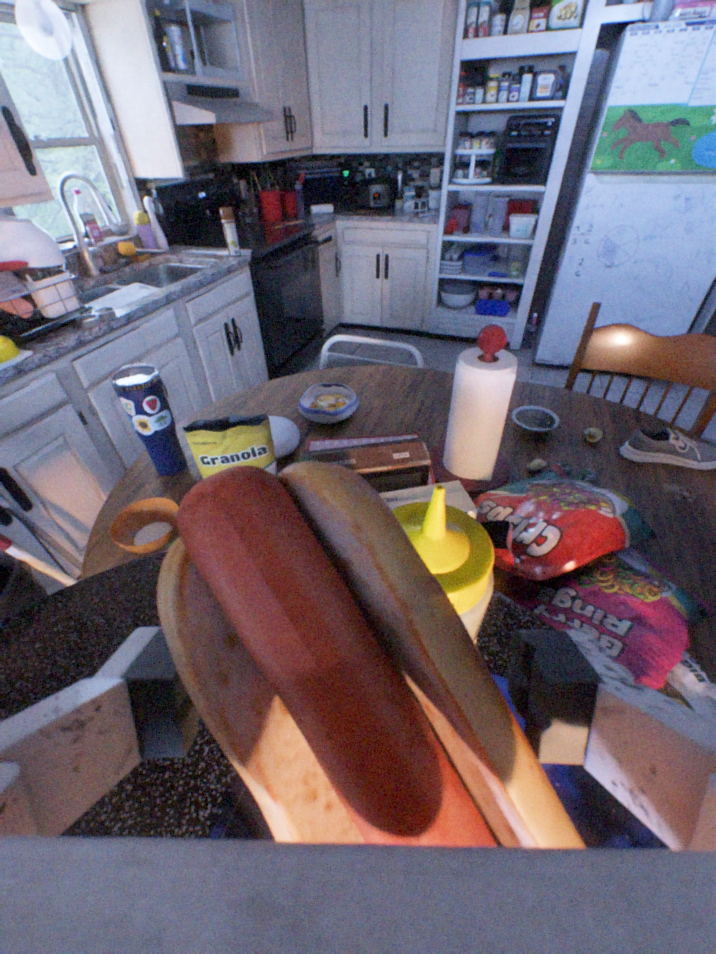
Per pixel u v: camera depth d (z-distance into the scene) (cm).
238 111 216.5
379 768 6.1
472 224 295.1
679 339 120.0
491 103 256.2
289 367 285.3
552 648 7.8
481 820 7.0
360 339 160.8
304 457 56.6
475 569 19.8
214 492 6.0
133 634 8.3
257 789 6.9
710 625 71.4
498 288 328.2
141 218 219.9
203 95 210.7
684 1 194.0
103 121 202.5
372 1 259.0
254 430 81.9
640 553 80.9
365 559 6.4
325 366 169.3
